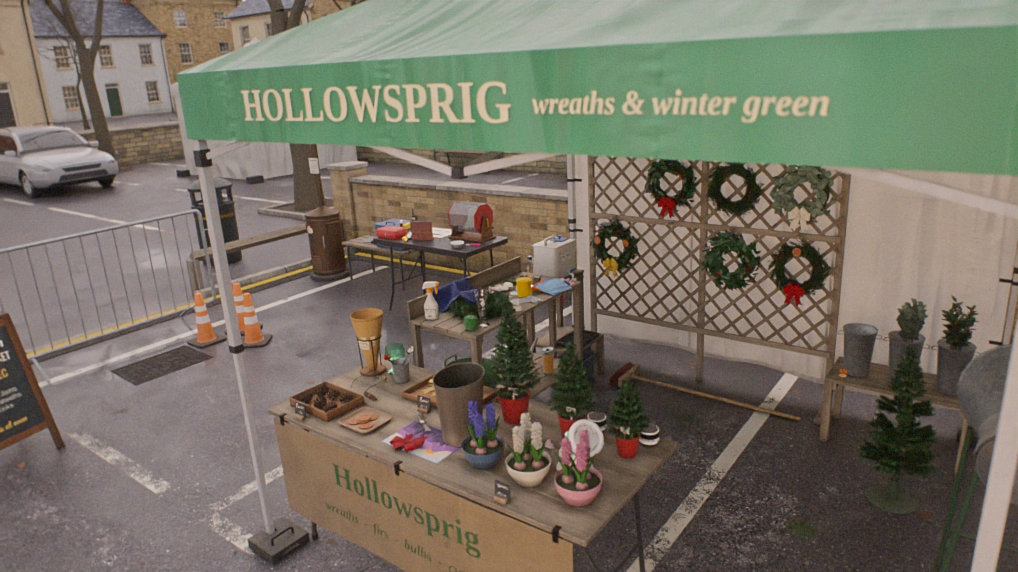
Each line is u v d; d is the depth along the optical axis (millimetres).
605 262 5128
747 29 1543
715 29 1613
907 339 4006
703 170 4626
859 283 4332
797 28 1461
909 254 4116
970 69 1263
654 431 2856
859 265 4304
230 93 2660
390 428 3114
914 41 1304
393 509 2924
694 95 1586
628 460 2777
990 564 1481
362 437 3047
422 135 2118
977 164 1296
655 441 2856
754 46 1481
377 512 3004
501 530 2546
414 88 2089
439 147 2090
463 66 1958
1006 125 1252
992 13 1268
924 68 1306
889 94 1354
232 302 3151
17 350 4383
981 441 2365
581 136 1793
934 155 1335
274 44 2787
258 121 2597
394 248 7369
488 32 2205
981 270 3927
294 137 2495
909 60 1318
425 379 3523
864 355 4028
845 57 1382
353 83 2242
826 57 1403
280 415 3273
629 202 5013
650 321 5161
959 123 1296
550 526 2402
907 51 1316
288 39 2792
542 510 2490
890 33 1324
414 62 2063
